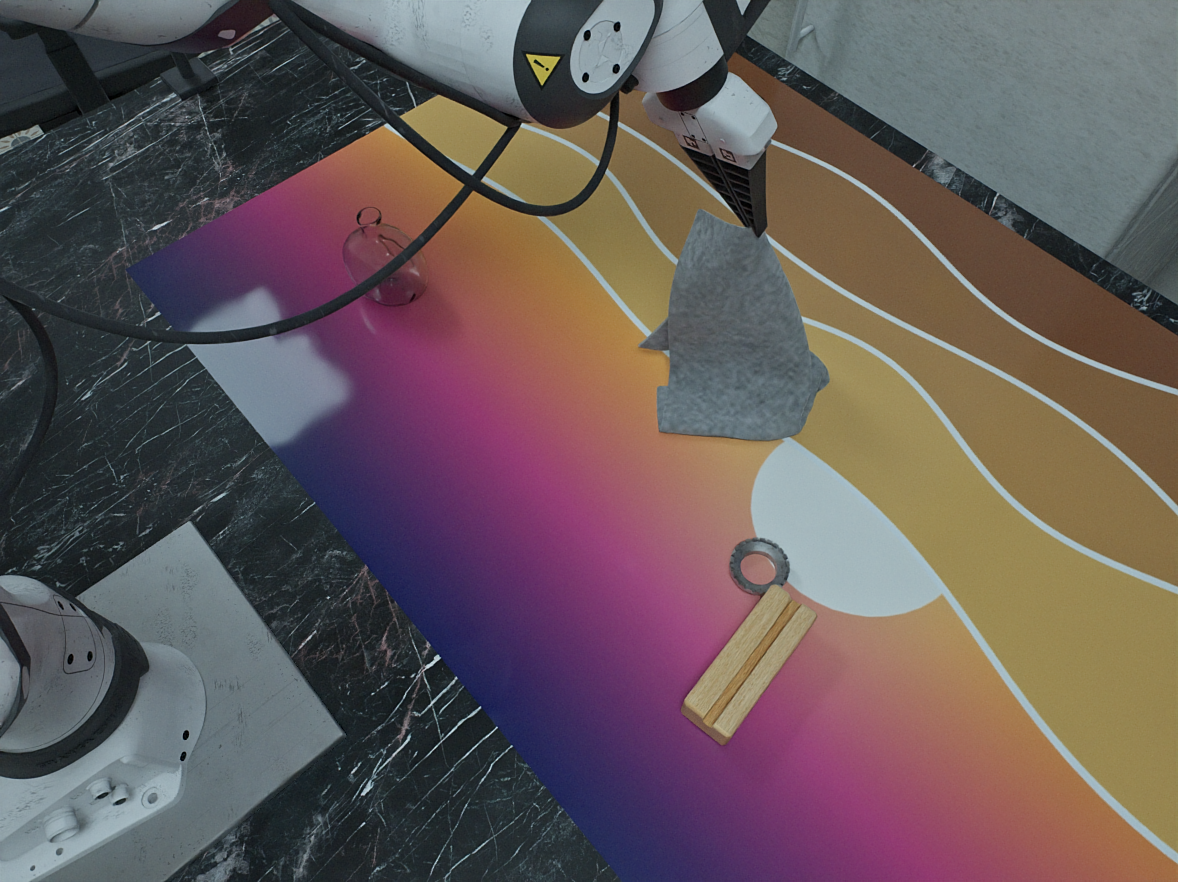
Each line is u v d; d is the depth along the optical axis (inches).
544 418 37.76
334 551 34.82
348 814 29.91
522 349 39.63
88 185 45.41
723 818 29.62
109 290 41.83
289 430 37.68
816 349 39.34
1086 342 39.27
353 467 36.70
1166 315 39.97
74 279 42.21
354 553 34.76
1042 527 34.78
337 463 36.81
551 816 29.77
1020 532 34.69
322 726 30.88
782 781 30.18
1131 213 44.98
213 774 30.14
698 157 28.69
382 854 29.27
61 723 24.84
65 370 39.51
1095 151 44.49
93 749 26.53
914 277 41.34
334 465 36.77
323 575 34.32
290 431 37.65
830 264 41.83
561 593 33.74
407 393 38.53
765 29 61.57
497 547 34.76
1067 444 36.66
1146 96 41.09
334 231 43.47
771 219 43.36
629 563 34.31
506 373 38.98
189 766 30.29
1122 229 45.96
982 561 34.10
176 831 29.25
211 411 38.27
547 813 29.82
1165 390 37.91
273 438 37.49
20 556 34.96
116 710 26.42
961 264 41.68
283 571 34.43
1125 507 35.16
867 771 30.29
